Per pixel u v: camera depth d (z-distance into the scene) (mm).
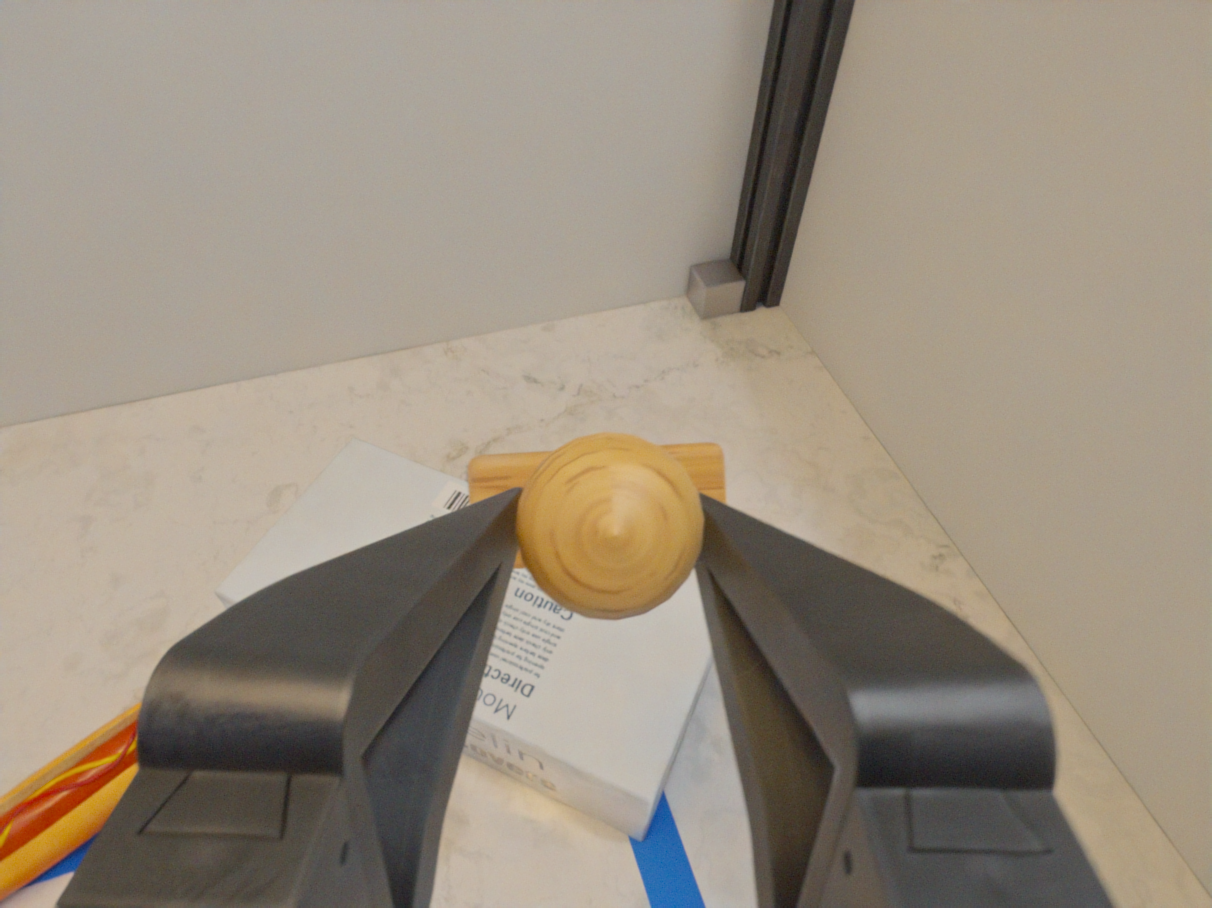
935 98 454
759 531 118
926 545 533
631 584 115
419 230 568
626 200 608
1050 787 70
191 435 577
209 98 457
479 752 412
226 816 66
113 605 483
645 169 592
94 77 430
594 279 658
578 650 393
